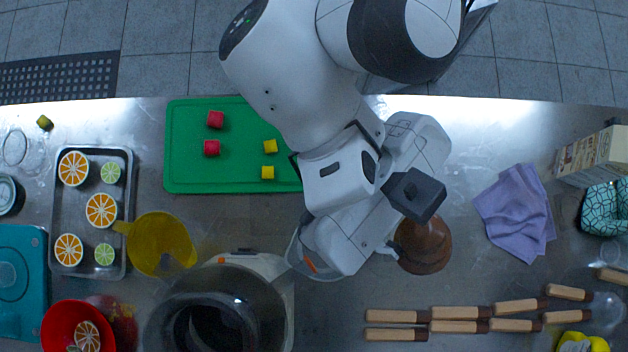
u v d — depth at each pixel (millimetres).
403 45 359
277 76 410
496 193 929
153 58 1819
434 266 594
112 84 1799
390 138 524
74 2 1867
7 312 860
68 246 880
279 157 929
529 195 892
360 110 457
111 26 1845
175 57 1819
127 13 1853
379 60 375
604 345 740
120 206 923
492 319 876
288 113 431
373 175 444
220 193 926
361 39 372
